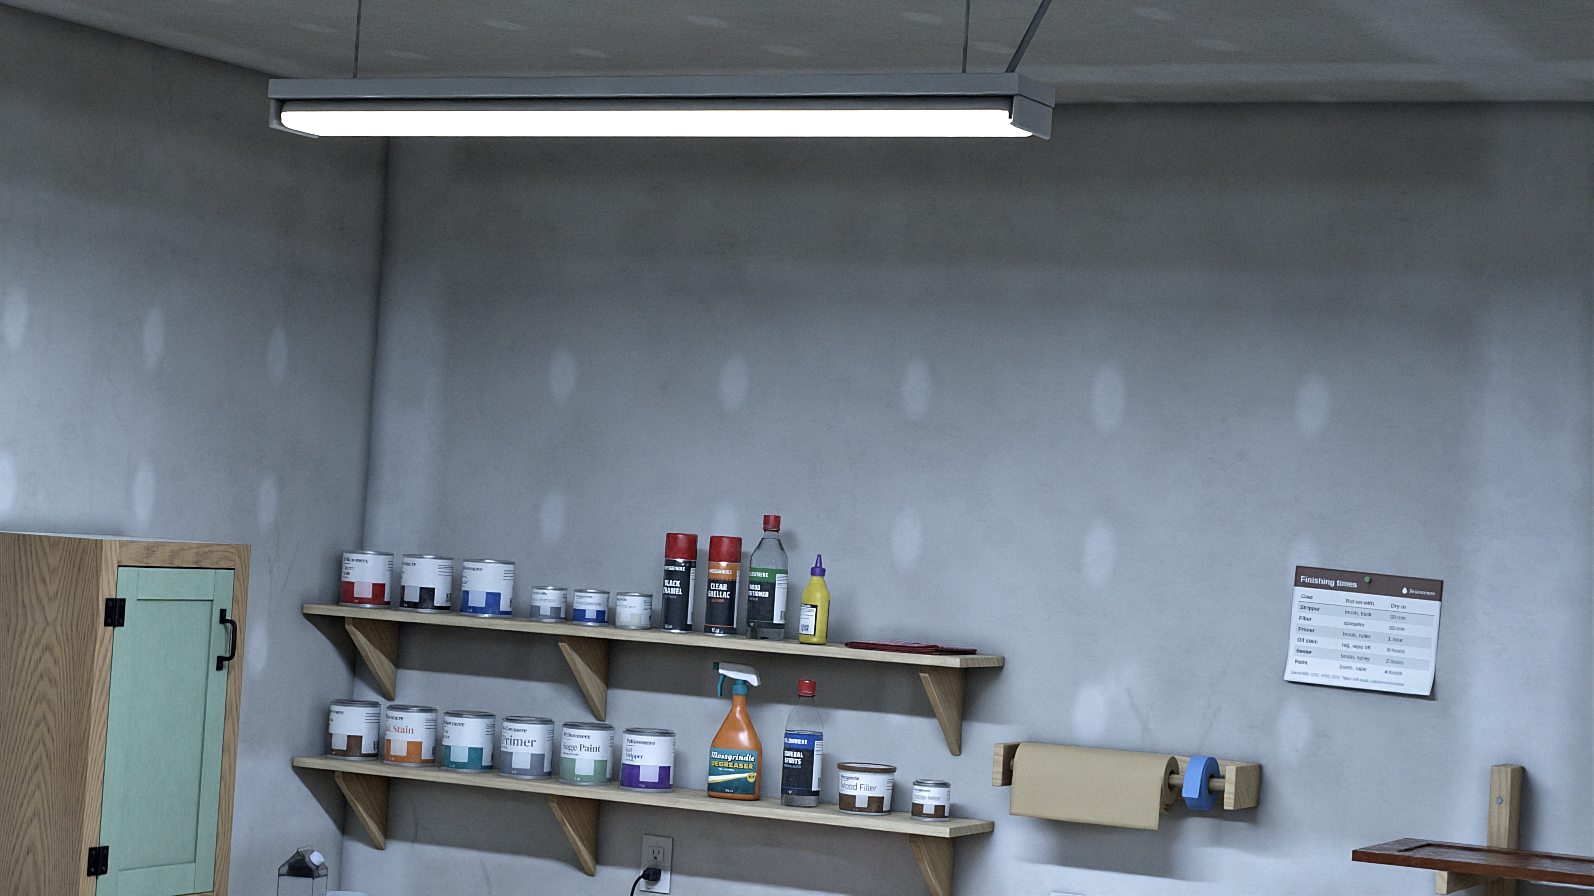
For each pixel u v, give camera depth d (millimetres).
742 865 6331
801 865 6273
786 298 6350
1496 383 5702
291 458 6526
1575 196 5655
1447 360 5744
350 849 6750
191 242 6193
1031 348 6108
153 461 6118
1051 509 6073
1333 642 5812
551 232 6604
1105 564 6018
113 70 5956
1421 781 5726
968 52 5529
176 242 6151
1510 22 4883
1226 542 5913
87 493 5944
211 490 6287
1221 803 5892
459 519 6669
